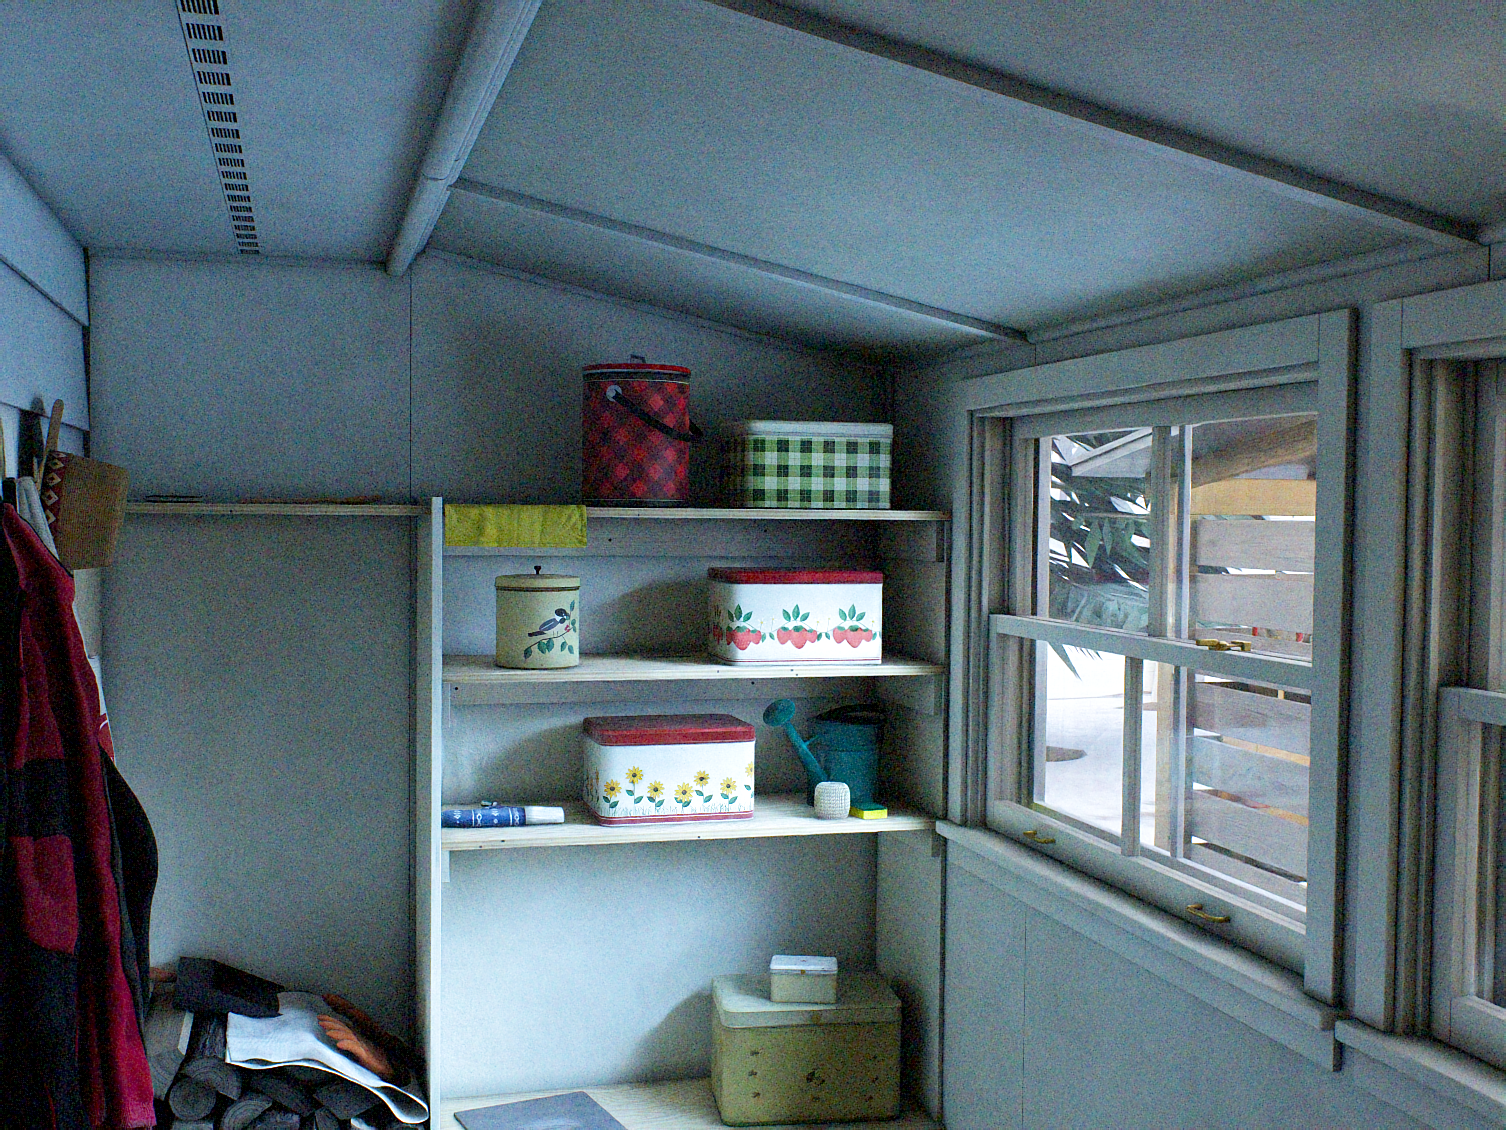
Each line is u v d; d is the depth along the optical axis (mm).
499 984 3657
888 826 3457
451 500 3587
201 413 3441
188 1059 3064
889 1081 3521
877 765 3624
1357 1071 2115
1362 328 2128
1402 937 2050
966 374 3395
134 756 3432
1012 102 1756
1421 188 1807
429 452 3570
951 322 3036
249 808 3498
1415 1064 1958
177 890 3466
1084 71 1672
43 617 2152
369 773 3563
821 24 1681
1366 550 2095
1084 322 2848
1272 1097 2325
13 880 2028
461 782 3617
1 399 2391
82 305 3291
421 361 3558
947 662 3482
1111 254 2374
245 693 3487
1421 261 2016
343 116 2201
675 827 3372
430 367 3564
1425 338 1984
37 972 2029
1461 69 1469
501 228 3155
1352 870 2148
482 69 1850
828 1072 3502
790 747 3817
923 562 3594
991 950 3271
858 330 3431
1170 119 1759
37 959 2029
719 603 3495
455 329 3575
